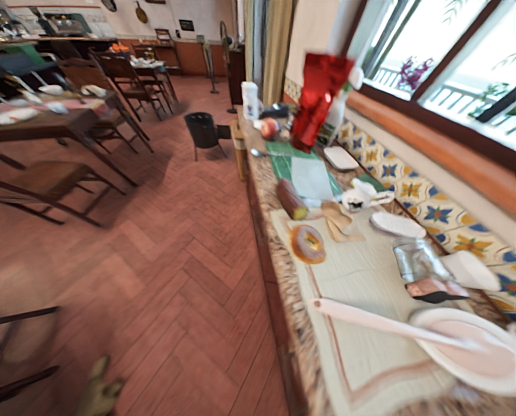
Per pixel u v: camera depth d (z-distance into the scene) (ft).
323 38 2.065
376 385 0.601
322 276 0.883
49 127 2.649
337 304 0.741
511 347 0.529
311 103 1.340
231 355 2.489
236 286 3.195
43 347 2.273
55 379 2.068
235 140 3.717
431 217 1.147
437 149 1.026
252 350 2.554
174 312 2.802
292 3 2.715
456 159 0.935
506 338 0.549
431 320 0.685
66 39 10.705
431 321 0.683
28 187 2.713
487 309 0.825
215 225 4.127
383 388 0.595
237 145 3.834
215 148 6.690
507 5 0.804
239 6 8.601
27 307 2.575
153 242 3.654
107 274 3.098
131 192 4.622
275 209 1.193
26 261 3.069
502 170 0.884
